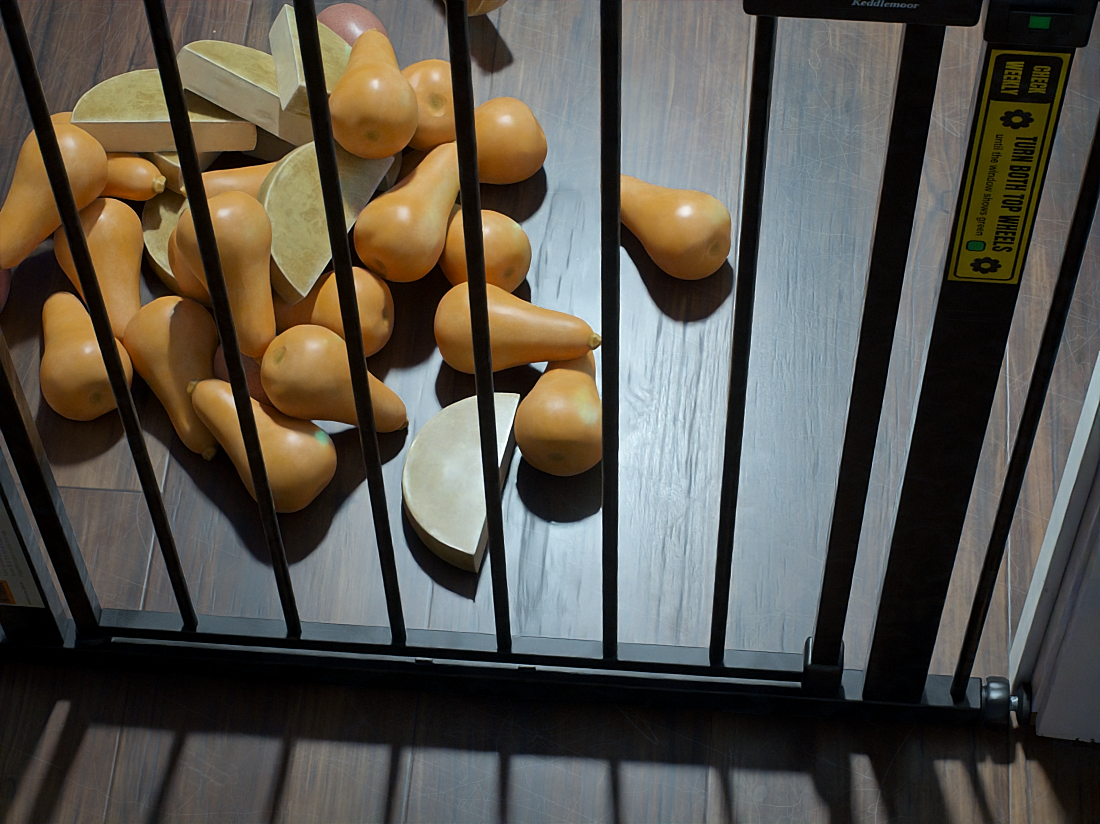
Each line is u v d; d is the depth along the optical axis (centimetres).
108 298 194.9
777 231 201.6
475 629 184.5
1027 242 131.4
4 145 207.0
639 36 211.6
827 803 177.4
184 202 200.5
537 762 179.3
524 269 196.1
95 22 213.3
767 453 191.5
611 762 179.2
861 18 117.0
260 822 177.3
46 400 191.1
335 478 191.0
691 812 177.2
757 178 129.5
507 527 188.7
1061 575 165.9
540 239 201.5
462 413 190.5
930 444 148.7
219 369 190.4
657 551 187.5
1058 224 201.5
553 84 209.2
